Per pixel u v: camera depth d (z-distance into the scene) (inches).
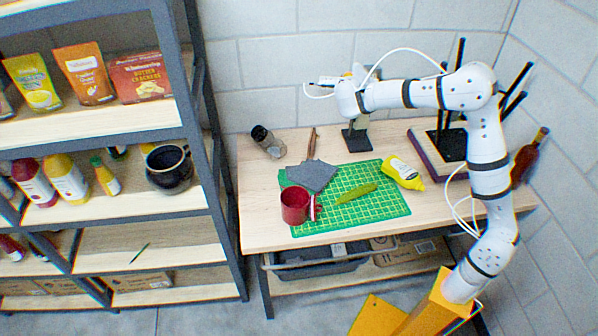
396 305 69.82
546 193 44.97
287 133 56.79
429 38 48.28
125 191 44.80
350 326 66.75
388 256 70.54
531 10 42.63
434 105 25.78
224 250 52.22
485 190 26.42
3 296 63.39
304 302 70.64
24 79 31.07
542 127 40.25
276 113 54.98
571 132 39.20
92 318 66.04
